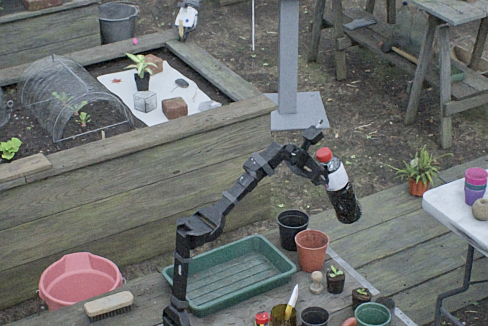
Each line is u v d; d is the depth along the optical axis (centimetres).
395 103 586.9
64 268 408.2
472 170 357.9
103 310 294.5
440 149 539.2
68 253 430.3
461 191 366.8
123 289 309.0
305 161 275.5
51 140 439.0
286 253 324.5
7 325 416.9
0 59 600.0
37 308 426.9
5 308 426.0
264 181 471.8
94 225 430.8
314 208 491.3
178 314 269.0
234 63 636.1
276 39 668.3
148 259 455.9
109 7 660.4
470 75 549.7
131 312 299.4
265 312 289.7
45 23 604.7
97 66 504.6
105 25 641.7
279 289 308.3
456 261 452.6
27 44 604.8
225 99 471.5
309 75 620.0
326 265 318.7
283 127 559.8
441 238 468.5
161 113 459.9
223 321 295.4
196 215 267.0
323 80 613.7
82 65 494.6
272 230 475.0
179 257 262.8
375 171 520.4
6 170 400.4
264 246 322.0
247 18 699.6
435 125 562.3
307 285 309.9
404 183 510.1
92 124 451.2
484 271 445.9
